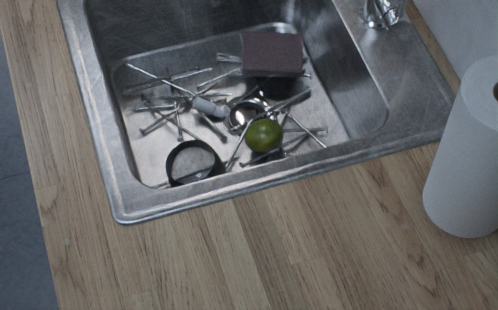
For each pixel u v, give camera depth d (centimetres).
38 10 125.3
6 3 126.1
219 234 104.1
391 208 106.3
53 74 118.4
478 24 109.1
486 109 86.6
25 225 207.6
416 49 121.1
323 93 138.2
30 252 203.4
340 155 110.6
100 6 131.0
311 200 106.9
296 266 101.6
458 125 90.0
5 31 122.9
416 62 119.7
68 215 105.5
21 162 218.1
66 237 103.7
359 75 123.0
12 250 203.6
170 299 99.1
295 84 139.2
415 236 104.1
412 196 107.3
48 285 198.4
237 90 138.4
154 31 139.6
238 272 101.2
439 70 118.8
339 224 105.0
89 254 102.4
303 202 106.7
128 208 105.8
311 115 135.6
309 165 109.6
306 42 142.7
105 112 114.3
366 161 110.3
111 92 134.5
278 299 99.2
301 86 139.0
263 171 109.1
